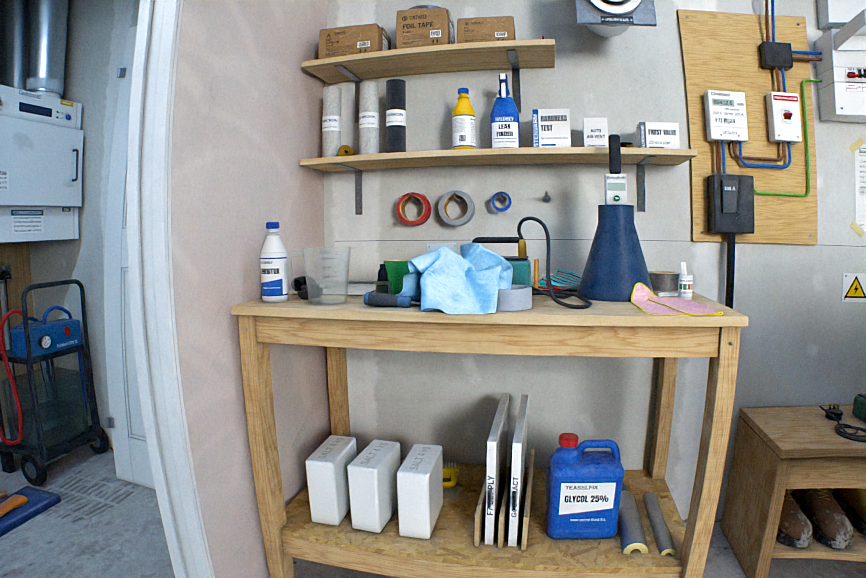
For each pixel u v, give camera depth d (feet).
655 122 4.367
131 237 3.201
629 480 4.886
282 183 4.720
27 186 5.464
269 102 4.391
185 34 3.131
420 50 4.546
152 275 3.227
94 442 6.676
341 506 4.281
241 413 4.035
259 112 4.237
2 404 6.354
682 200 4.811
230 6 3.616
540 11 4.936
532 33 4.982
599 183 4.990
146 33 3.054
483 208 5.277
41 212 5.801
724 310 3.254
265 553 4.229
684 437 5.002
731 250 4.549
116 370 5.957
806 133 4.319
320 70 4.981
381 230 5.542
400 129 4.952
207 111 3.505
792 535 3.770
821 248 4.485
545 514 4.363
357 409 5.804
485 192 5.257
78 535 4.604
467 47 4.448
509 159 4.805
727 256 4.593
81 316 6.769
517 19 5.000
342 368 5.611
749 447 4.359
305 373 5.236
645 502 4.374
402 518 4.034
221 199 3.768
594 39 4.844
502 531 3.836
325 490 4.176
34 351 5.568
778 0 4.315
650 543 3.716
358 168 5.368
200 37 3.304
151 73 3.108
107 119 6.344
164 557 4.452
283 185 4.741
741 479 4.456
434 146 5.330
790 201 4.479
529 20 4.973
